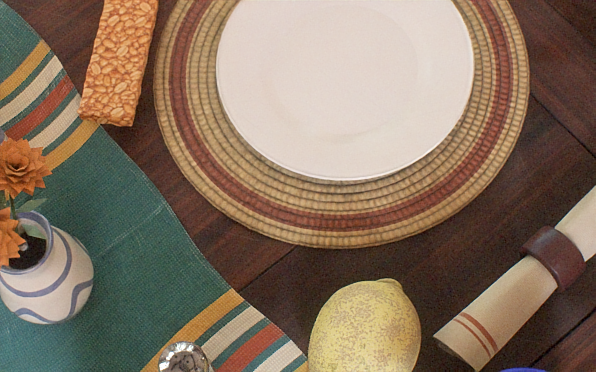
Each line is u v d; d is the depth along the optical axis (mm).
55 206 984
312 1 1010
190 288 943
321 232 944
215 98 998
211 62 1011
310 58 994
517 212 934
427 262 928
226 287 939
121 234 967
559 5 1318
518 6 1000
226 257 950
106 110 984
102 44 1013
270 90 986
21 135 1012
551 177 941
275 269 941
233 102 976
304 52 996
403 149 944
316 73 988
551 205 932
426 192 945
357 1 1007
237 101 977
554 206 932
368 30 997
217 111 994
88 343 937
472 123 962
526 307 870
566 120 957
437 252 930
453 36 975
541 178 941
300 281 935
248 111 973
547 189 937
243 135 962
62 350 937
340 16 1005
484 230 932
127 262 958
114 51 1009
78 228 974
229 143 982
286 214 953
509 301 869
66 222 977
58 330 944
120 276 954
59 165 997
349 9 1006
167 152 990
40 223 864
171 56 1018
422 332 908
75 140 1003
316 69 989
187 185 977
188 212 968
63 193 987
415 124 954
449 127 944
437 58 974
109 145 997
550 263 870
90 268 915
